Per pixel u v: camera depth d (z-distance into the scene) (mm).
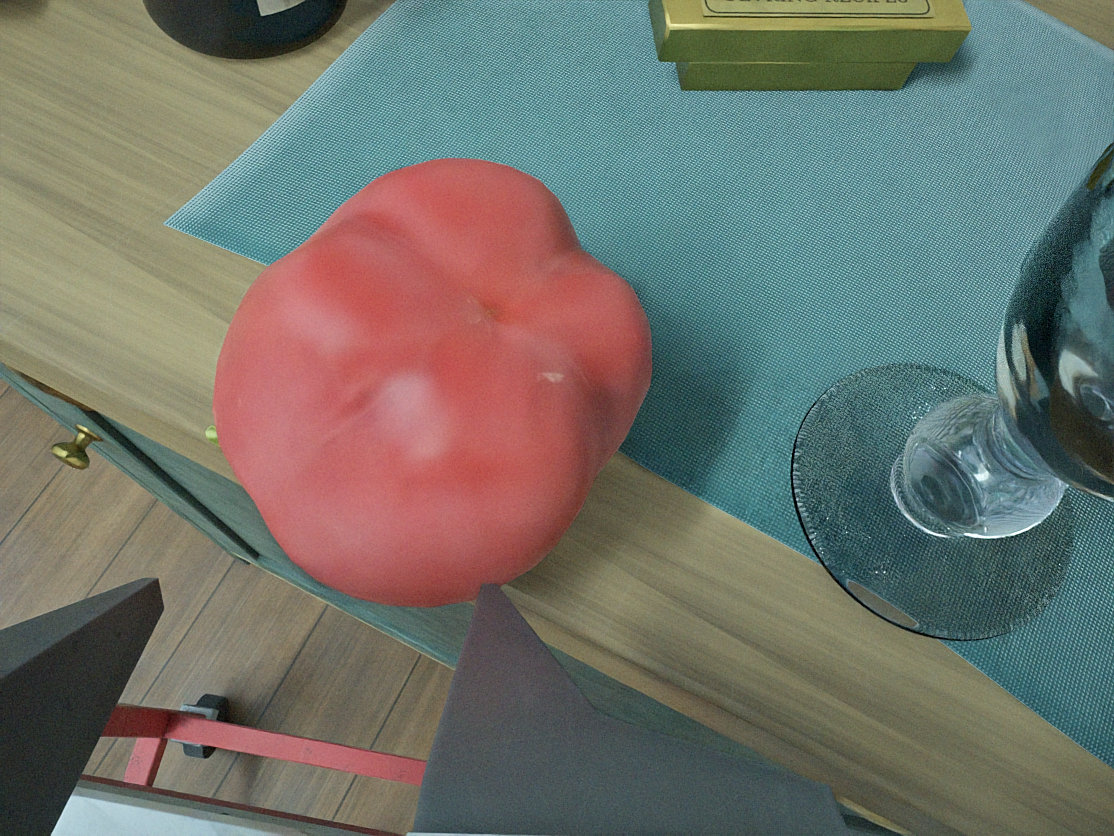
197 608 1031
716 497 195
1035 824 172
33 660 98
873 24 229
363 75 238
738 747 482
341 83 236
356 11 249
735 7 226
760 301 219
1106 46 271
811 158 240
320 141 227
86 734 109
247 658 1013
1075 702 182
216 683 998
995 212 238
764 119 245
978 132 250
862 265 226
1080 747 179
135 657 121
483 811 70
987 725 180
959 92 256
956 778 175
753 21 225
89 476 1088
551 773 74
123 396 195
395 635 905
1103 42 271
